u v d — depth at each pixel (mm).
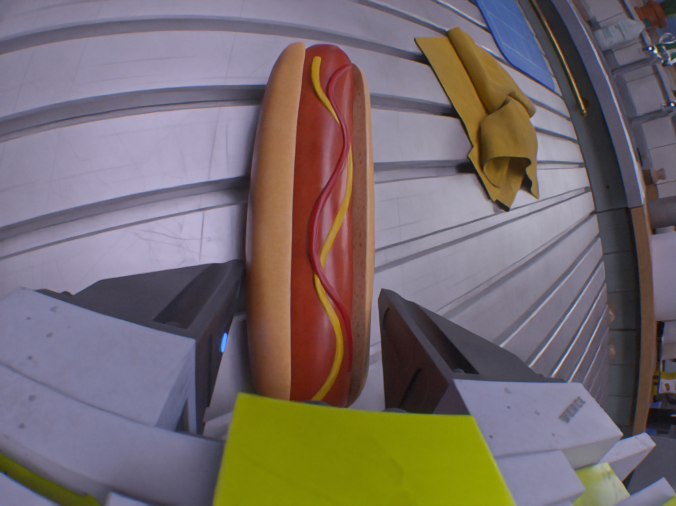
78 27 85
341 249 104
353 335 110
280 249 94
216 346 76
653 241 483
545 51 537
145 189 100
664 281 437
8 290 70
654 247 472
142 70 100
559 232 306
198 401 61
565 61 476
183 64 109
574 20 431
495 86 234
